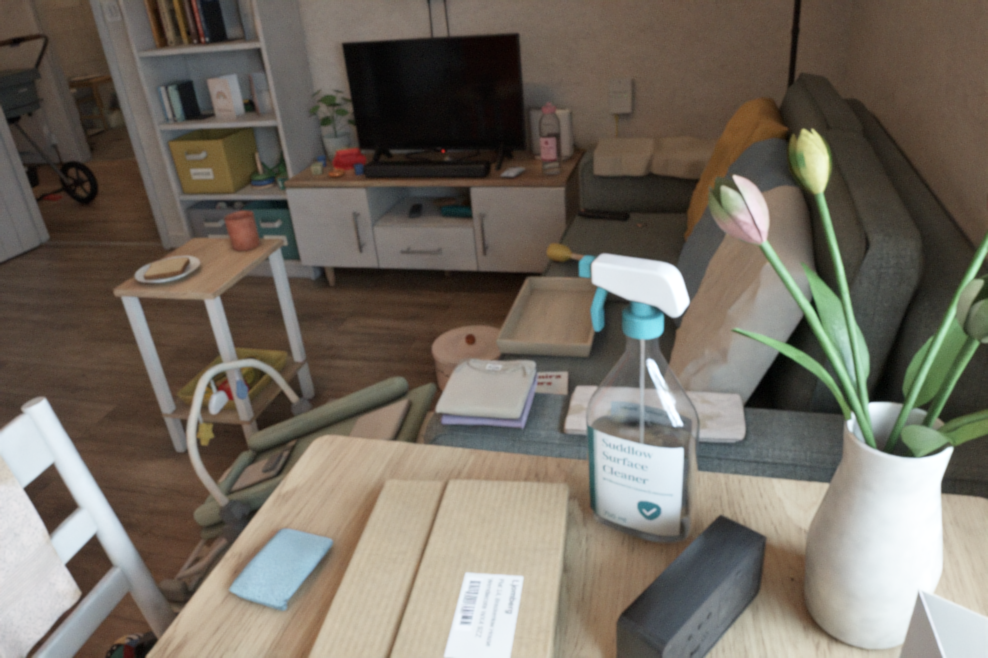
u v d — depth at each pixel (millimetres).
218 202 3495
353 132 3218
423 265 2931
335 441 891
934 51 1527
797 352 500
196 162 3151
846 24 2523
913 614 431
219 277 1940
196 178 3187
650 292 596
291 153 3014
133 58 3331
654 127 2867
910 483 503
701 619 555
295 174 3052
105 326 3023
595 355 1606
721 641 596
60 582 787
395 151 3208
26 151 5795
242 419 2053
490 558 646
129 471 2122
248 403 2045
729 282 1189
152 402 2453
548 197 2657
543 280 1898
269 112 3104
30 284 3532
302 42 3045
